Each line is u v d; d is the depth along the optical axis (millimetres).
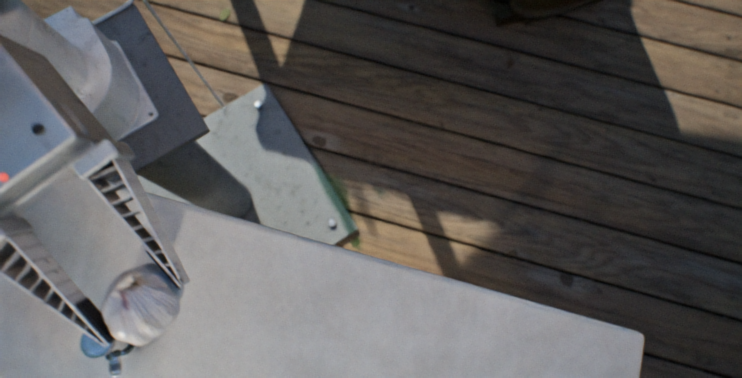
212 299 452
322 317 449
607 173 1264
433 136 1273
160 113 601
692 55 1338
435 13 1358
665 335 1164
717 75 1325
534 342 446
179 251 461
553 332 449
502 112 1291
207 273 457
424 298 454
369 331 447
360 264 461
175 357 439
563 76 1318
